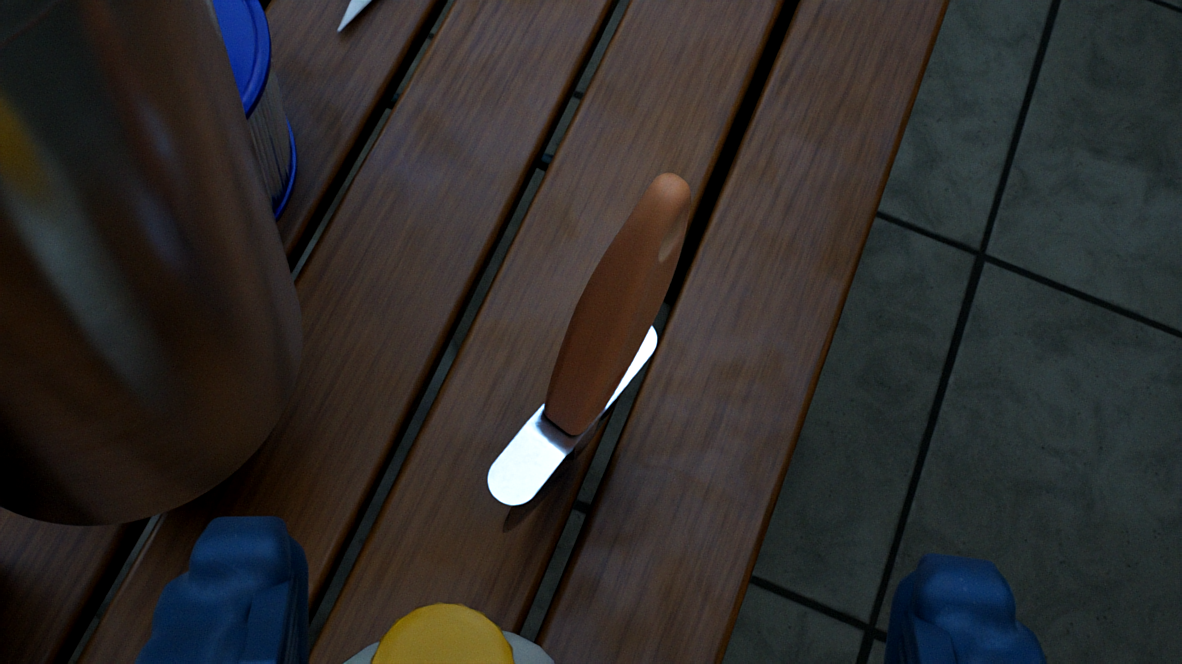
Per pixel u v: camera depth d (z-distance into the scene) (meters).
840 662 1.170
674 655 0.436
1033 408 1.298
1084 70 1.486
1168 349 1.343
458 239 0.495
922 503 1.243
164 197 0.232
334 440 0.456
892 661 0.206
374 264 0.487
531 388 0.472
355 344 0.472
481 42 0.534
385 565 0.439
